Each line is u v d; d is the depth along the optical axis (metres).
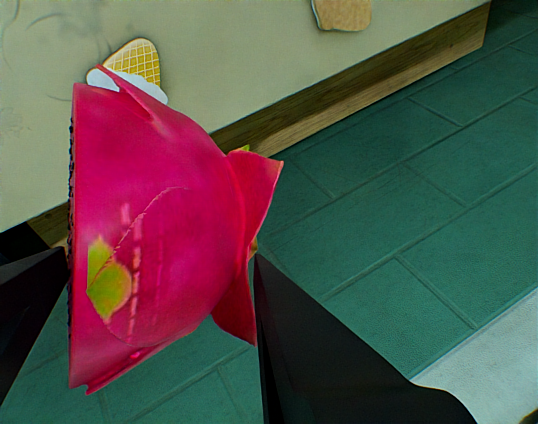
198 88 0.485
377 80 1.041
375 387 0.061
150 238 0.090
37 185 0.456
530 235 0.806
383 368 0.067
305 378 0.064
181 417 0.685
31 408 0.741
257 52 0.496
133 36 0.416
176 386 0.723
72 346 0.094
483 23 1.116
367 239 0.868
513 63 1.214
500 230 0.826
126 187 0.095
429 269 0.794
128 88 0.111
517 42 1.288
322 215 0.936
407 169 0.990
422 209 0.898
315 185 1.007
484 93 1.140
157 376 0.741
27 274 0.097
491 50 1.283
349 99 1.031
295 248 0.885
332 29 0.530
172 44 0.440
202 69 0.474
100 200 0.091
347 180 1.000
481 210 0.868
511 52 1.256
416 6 0.578
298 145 1.126
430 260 0.807
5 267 0.097
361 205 0.937
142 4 0.403
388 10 0.558
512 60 1.226
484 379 0.644
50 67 0.395
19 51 0.375
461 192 0.911
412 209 0.903
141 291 0.089
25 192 0.454
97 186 0.092
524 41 1.285
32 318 0.101
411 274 0.793
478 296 0.739
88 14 0.385
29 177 0.447
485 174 0.935
